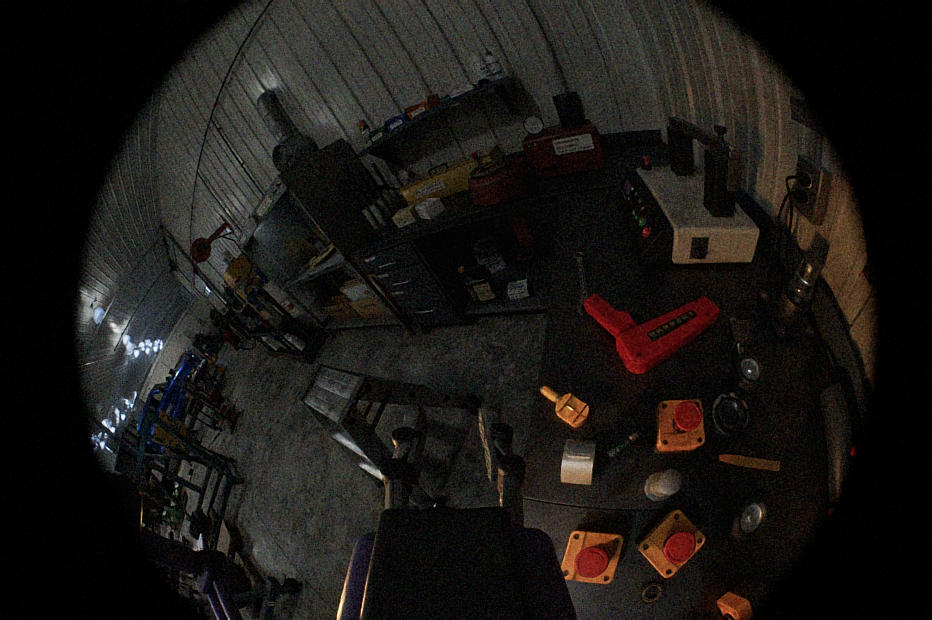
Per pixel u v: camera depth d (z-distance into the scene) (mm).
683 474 238
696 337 346
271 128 1188
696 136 315
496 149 1226
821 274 173
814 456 100
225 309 4805
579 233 664
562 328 492
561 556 242
